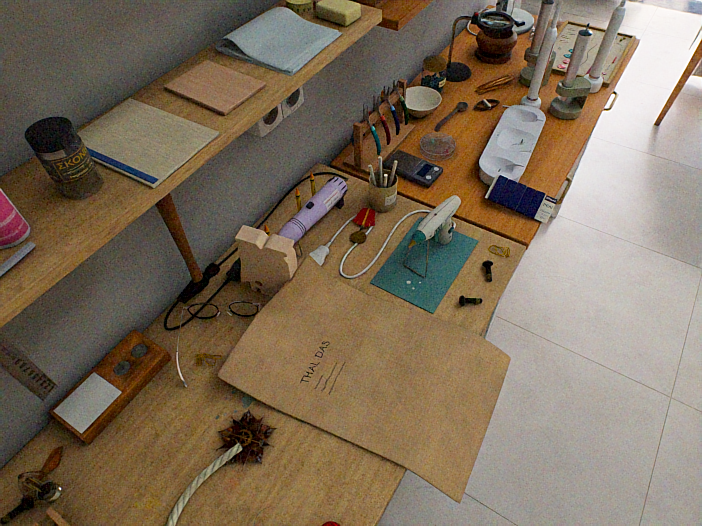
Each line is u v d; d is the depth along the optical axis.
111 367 0.787
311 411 0.755
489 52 1.395
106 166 0.554
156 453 0.726
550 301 1.786
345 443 0.728
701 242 1.943
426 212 1.023
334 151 1.187
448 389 0.773
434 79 1.317
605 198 2.110
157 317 0.880
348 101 1.146
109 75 0.613
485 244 0.964
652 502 1.362
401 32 1.232
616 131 2.397
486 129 1.227
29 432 0.738
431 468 0.717
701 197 2.099
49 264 0.468
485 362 0.816
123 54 0.618
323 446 0.726
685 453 1.442
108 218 0.505
